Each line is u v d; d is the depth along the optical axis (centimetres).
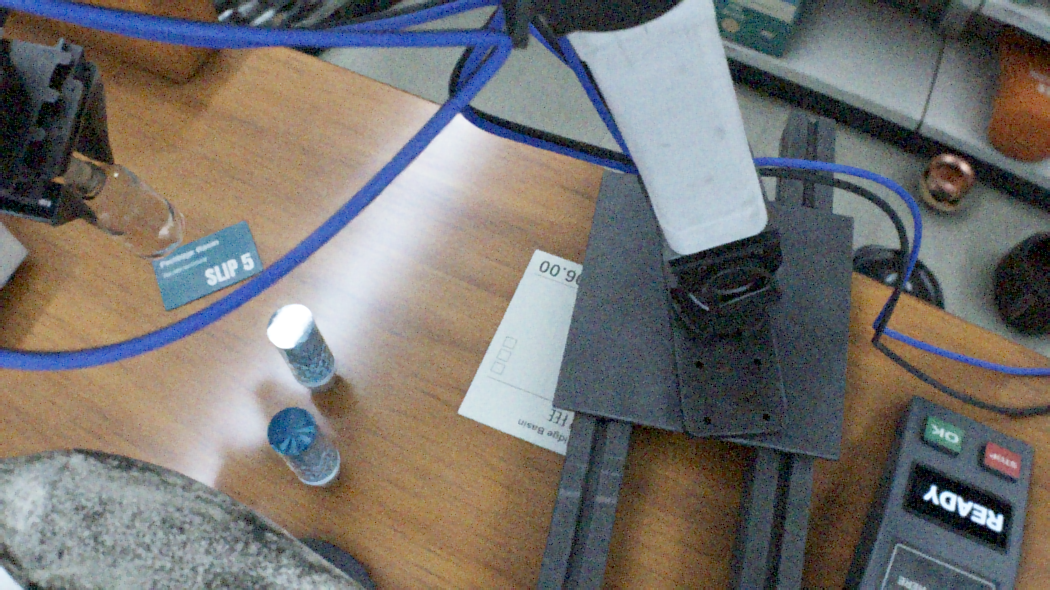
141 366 65.3
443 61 199.3
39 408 63.7
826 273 62.9
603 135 188.7
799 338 60.5
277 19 188.5
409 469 61.4
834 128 69.8
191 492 33.5
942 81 177.9
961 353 64.7
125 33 28.6
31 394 64.2
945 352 60.9
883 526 54.3
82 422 63.2
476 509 60.0
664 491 60.4
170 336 26.4
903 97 175.7
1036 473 60.0
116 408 63.7
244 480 61.1
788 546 54.4
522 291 67.6
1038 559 57.0
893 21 186.1
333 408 63.6
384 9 206.9
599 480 56.8
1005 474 56.8
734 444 61.9
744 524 56.3
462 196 71.9
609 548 58.6
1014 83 161.0
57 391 64.4
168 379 64.8
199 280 68.5
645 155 40.4
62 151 37.9
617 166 50.1
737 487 60.4
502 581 57.7
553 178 72.6
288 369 65.1
